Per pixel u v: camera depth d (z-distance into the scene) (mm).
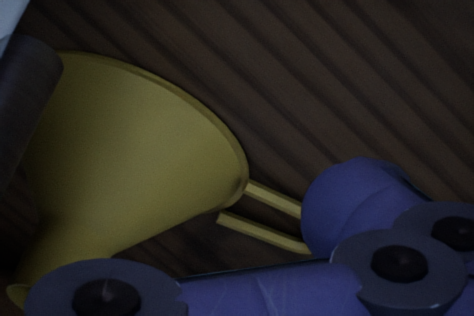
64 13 309
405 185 118
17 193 408
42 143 330
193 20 293
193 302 87
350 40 280
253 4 281
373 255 93
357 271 92
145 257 417
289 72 298
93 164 323
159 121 322
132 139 322
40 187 331
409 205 114
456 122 292
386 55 280
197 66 309
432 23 265
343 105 302
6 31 246
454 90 282
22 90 192
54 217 326
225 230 380
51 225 325
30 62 194
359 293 89
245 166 339
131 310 85
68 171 325
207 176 335
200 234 388
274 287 88
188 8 290
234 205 365
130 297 86
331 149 321
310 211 119
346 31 277
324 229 117
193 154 328
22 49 195
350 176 118
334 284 89
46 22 315
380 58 282
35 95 194
